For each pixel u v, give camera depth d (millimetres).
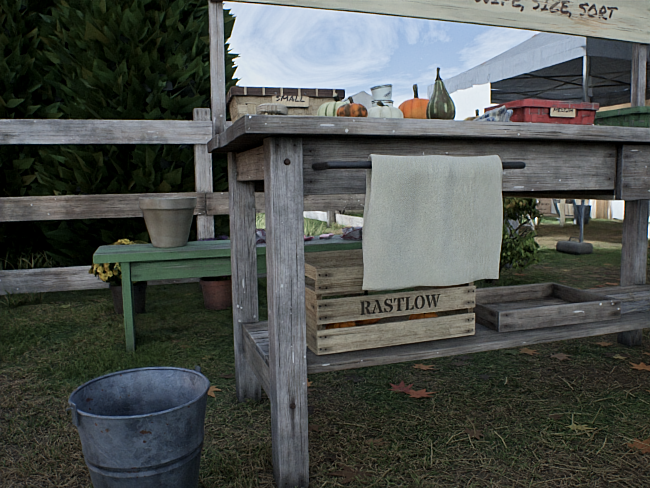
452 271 1146
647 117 1859
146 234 4011
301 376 1194
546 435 1443
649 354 2091
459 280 1156
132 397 1257
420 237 1130
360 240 2523
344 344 1366
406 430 1503
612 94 8400
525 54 5806
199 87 3921
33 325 2667
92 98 3925
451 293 1461
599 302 1618
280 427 1191
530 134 1261
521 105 1697
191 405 1073
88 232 4045
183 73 3879
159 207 2274
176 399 1267
